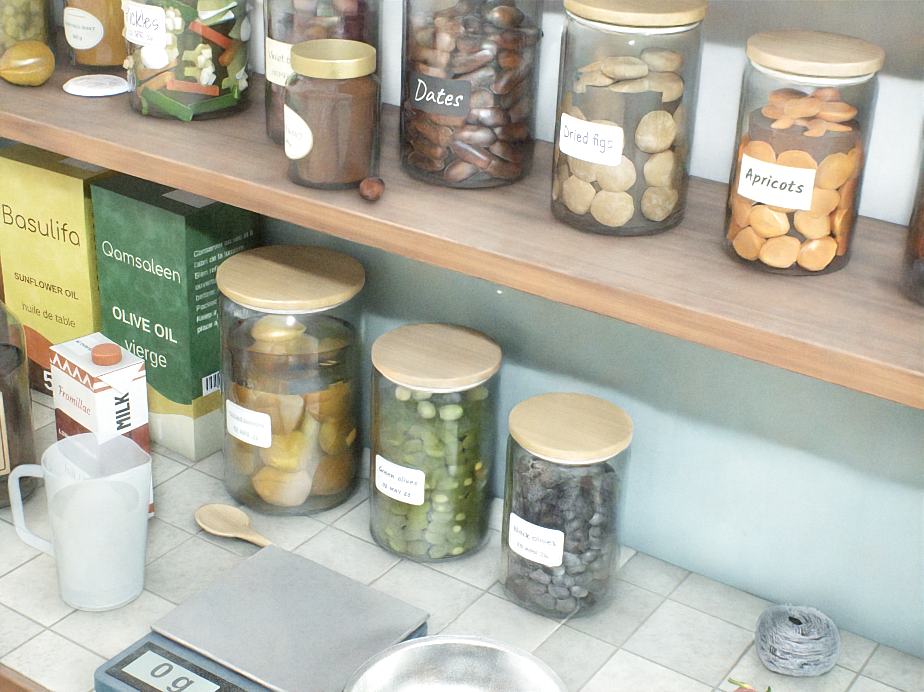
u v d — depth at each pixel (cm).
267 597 137.8
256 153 136.1
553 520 138.3
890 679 136.5
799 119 112.6
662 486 149.9
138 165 136.3
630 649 139.1
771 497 143.0
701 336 108.4
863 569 140.0
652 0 116.0
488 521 152.3
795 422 138.6
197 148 136.7
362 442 160.7
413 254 121.3
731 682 124.7
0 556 148.9
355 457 160.1
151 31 140.0
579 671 135.8
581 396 144.3
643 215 120.6
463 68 124.4
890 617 140.1
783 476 141.4
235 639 131.9
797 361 104.6
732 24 128.6
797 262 113.1
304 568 142.3
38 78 151.1
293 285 149.8
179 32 139.9
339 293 148.5
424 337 149.2
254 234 163.9
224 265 153.9
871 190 126.7
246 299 147.2
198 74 142.3
